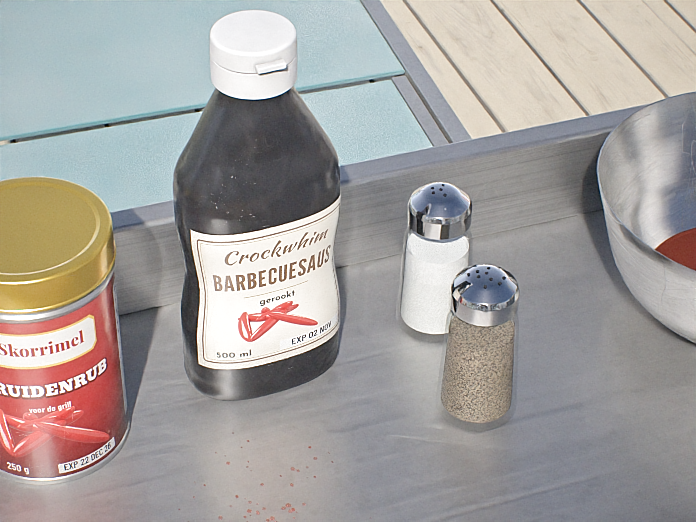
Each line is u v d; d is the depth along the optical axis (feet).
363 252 3.124
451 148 3.096
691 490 2.702
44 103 6.858
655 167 3.112
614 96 8.853
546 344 2.973
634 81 8.969
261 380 2.820
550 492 2.695
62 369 2.554
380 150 6.619
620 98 8.839
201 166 2.567
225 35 2.488
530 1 9.611
